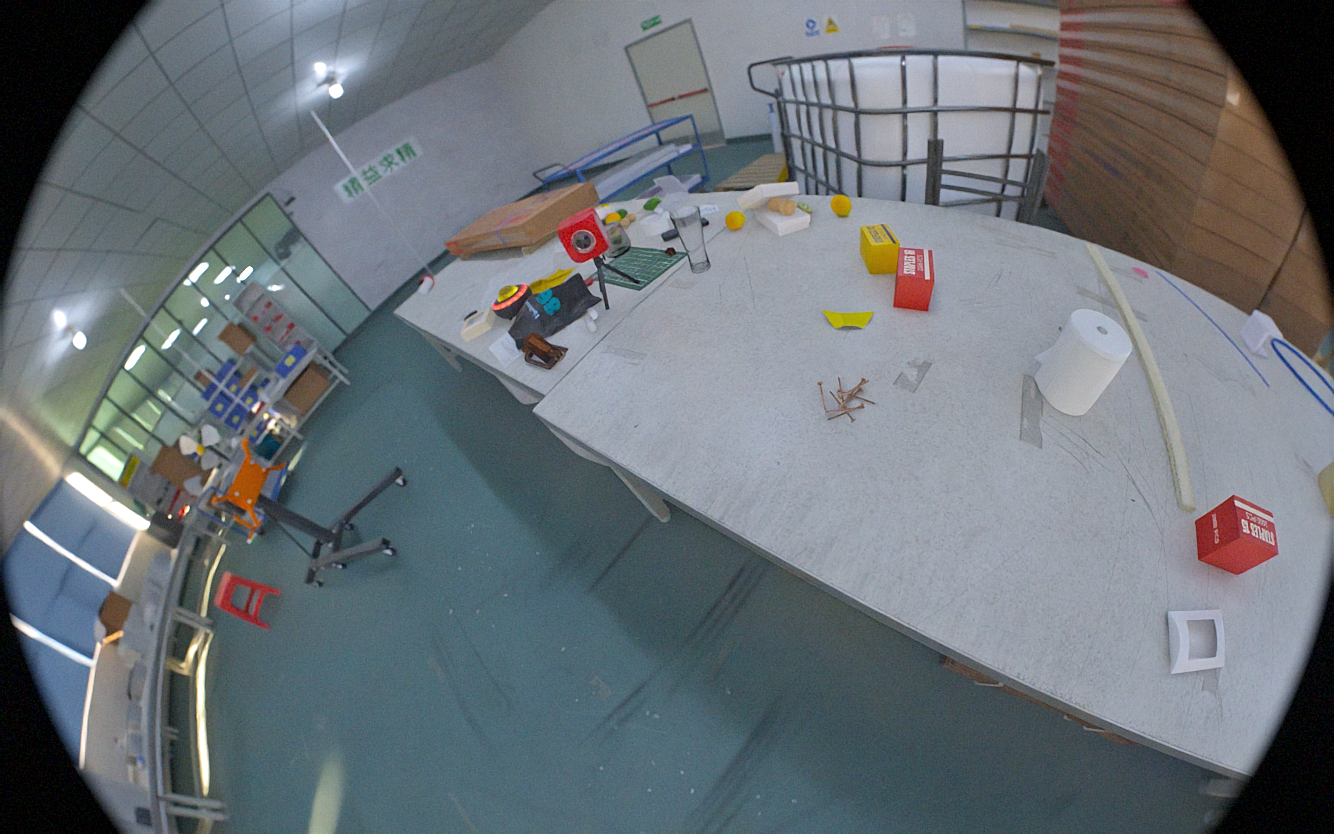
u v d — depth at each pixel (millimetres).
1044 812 336
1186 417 247
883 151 1010
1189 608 145
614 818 720
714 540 1189
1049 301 481
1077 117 873
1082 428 343
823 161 1416
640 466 578
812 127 1388
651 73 4368
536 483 1624
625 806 740
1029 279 529
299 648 1465
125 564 2026
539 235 1528
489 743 945
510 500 1614
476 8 2731
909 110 828
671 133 5262
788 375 591
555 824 731
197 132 1060
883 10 2042
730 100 4182
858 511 419
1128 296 402
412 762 932
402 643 1300
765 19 2846
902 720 680
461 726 1004
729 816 661
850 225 839
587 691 996
